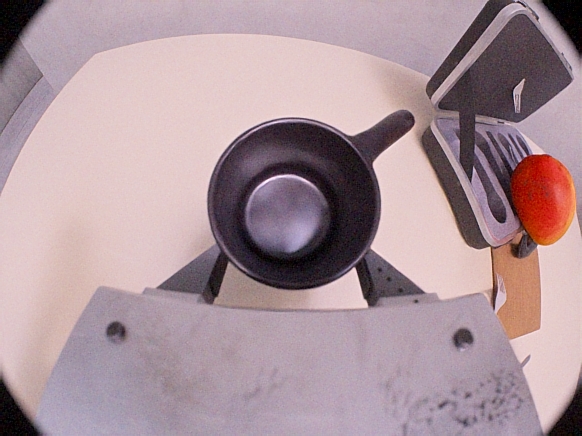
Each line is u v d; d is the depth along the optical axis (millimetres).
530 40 100
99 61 374
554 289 258
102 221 234
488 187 256
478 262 262
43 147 265
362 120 326
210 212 83
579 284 270
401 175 296
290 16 435
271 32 491
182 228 243
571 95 242
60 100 317
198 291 82
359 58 402
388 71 396
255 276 83
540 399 163
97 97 316
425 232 269
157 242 234
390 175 294
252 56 369
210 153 280
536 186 175
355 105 337
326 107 328
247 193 152
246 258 98
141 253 228
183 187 261
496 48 135
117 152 271
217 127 297
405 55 473
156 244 233
